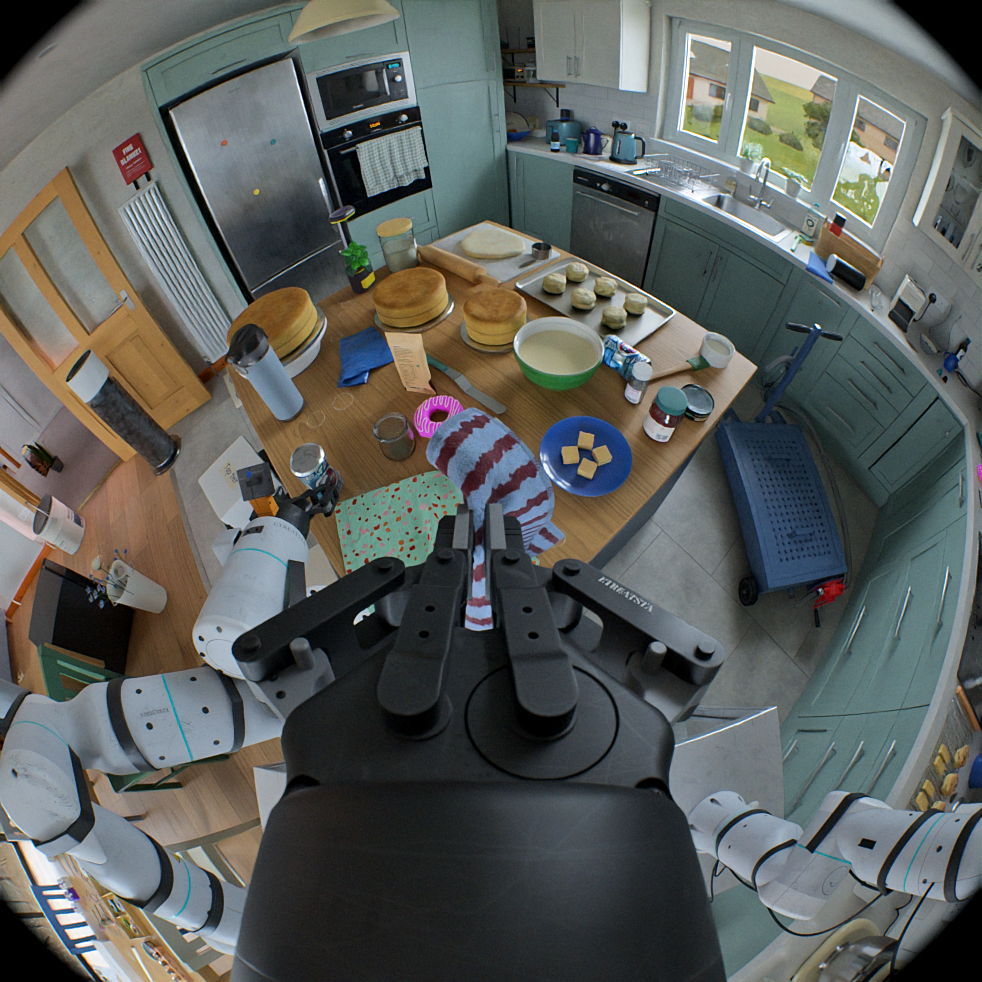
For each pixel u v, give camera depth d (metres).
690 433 0.762
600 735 0.065
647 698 0.080
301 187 1.410
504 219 2.499
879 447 1.335
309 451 0.668
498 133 1.857
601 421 0.765
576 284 1.025
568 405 0.813
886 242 0.966
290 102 0.991
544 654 0.079
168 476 1.972
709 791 0.563
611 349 0.808
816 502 1.407
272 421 0.862
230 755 1.219
